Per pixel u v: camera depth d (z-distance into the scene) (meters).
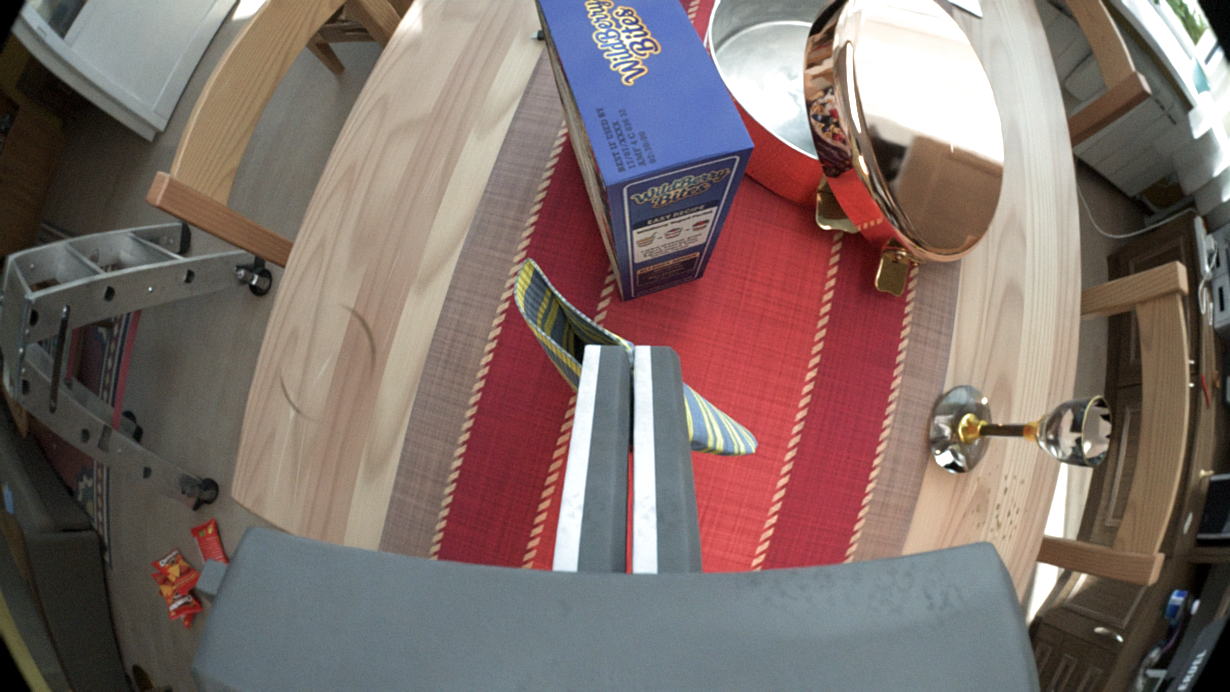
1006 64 0.409
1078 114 0.464
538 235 0.403
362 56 1.305
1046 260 0.378
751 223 0.396
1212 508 0.428
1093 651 0.609
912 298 0.380
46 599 0.619
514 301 0.397
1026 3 0.422
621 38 0.204
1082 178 1.137
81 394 0.887
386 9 0.500
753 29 0.418
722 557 0.363
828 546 0.359
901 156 0.294
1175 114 0.527
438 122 0.425
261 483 0.390
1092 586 0.782
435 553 0.374
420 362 0.396
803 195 0.373
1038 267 0.378
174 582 1.003
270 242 0.489
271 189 1.261
